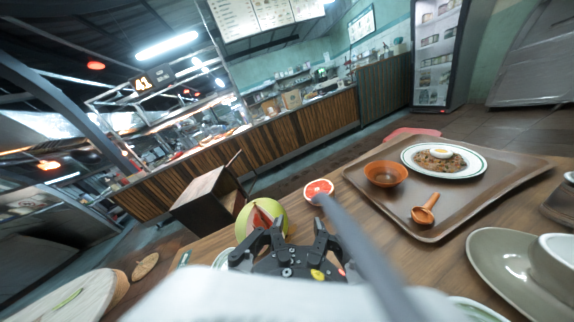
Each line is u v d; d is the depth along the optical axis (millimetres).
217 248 378
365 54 2939
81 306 336
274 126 1789
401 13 2006
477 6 1172
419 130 790
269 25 1588
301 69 3921
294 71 3881
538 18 1069
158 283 1030
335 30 3487
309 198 368
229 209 1085
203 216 886
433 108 1850
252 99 1904
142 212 1616
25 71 1264
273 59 3585
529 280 137
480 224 201
